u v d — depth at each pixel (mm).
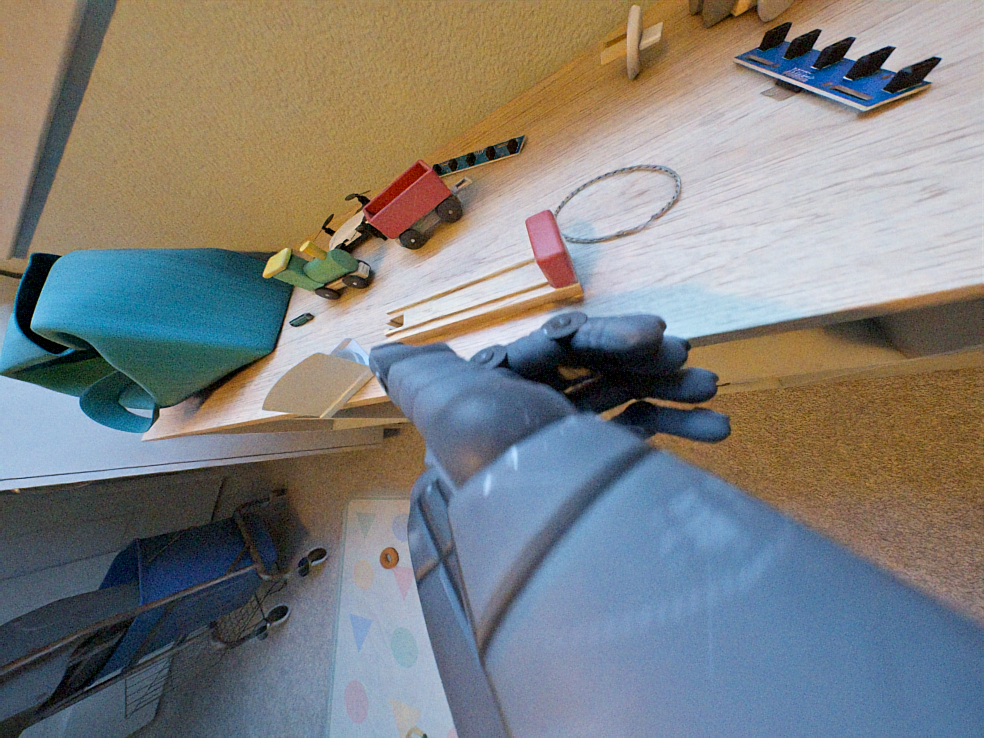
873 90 103
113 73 211
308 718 764
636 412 71
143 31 192
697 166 131
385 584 789
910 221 88
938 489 413
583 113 186
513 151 203
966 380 436
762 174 115
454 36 207
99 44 196
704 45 156
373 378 193
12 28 180
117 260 238
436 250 212
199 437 524
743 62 135
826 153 107
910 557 404
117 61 205
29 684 497
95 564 1053
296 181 310
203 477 1364
